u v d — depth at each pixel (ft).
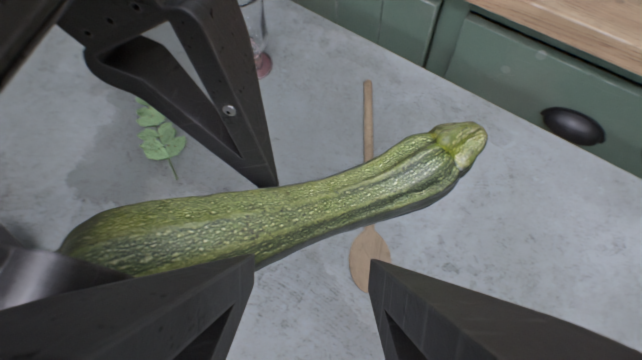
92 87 2.048
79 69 2.105
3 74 0.250
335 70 2.085
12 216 1.718
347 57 2.127
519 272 1.584
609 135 2.068
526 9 1.737
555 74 1.998
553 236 1.652
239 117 0.424
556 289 1.552
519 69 2.100
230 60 0.382
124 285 0.234
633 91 1.840
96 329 0.167
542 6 1.694
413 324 0.254
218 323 0.304
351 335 1.481
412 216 1.700
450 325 0.200
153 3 0.330
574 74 1.938
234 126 0.440
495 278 1.574
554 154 1.835
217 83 0.390
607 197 1.732
